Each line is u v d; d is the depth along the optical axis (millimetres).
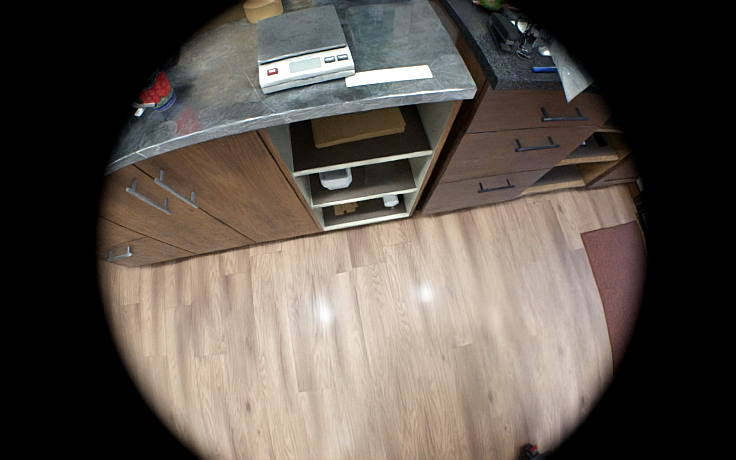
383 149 739
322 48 447
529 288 1250
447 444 1051
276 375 1132
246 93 464
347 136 726
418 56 493
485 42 487
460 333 1191
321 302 1228
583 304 1225
